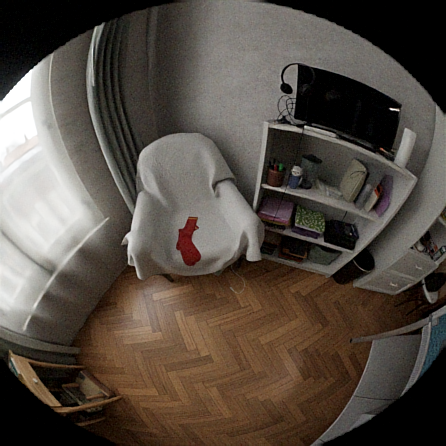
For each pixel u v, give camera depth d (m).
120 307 0.922
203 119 0.806
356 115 0.322
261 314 0.906
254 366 0.646
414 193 0.425
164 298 1.001
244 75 0.487
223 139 0.883
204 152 0.808
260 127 0.732
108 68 0.259
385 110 0.207
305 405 0.329
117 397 0.344
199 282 1.096
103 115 0.480
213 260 0.815
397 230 0.597
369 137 0.360
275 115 0.637
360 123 0.339
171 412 0.355
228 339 0.794
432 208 0.266
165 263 0.711
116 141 0.652
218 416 0.352
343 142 0.392
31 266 0.386
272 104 0.589
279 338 0.771
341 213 0.873
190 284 1.085
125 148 0.709
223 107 0.700
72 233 0.640
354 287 0.944
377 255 0.773
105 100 0.427
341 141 0.393
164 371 0.613
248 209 0.763
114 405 0.284
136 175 0.851
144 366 0.620
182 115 0.819
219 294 1.026
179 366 0.651
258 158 0.902
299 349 0.691
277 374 0.582
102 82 0.317
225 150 0.945
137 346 0.724
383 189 0.514
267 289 1.036
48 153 0.384
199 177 0.920
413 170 0.373
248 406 0.412
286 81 0.441
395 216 0.635
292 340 0.747
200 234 0.871
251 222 0.702
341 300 0.892
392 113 0.191
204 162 0.856
